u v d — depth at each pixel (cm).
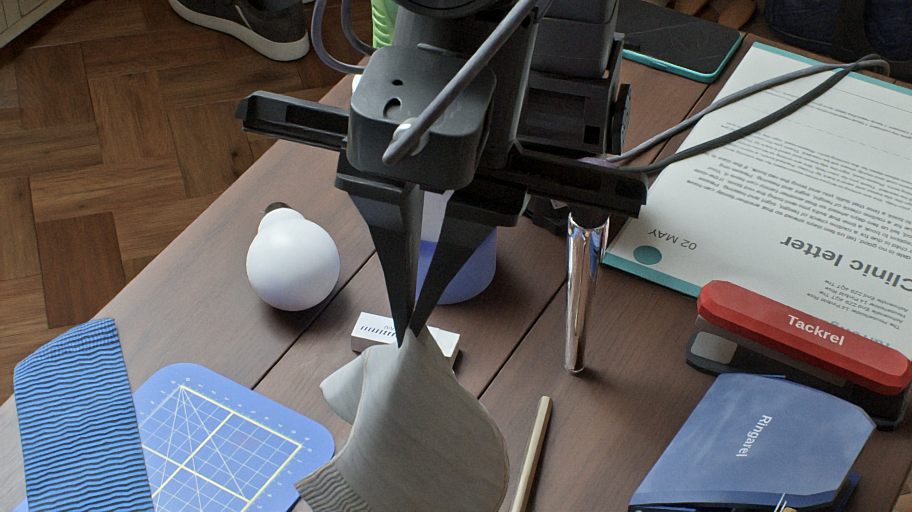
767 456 83.7
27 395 94.3
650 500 84.6
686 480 84.3
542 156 63.3
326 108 64.3
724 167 111.8
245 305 100.9
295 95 254.5
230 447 91.6
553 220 106.3
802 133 115.1
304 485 72.4
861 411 85.1
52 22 268.1
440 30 60.0
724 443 85.9
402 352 65.8
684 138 115.1
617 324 100.5
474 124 53.8
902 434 94.2
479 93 55.1
